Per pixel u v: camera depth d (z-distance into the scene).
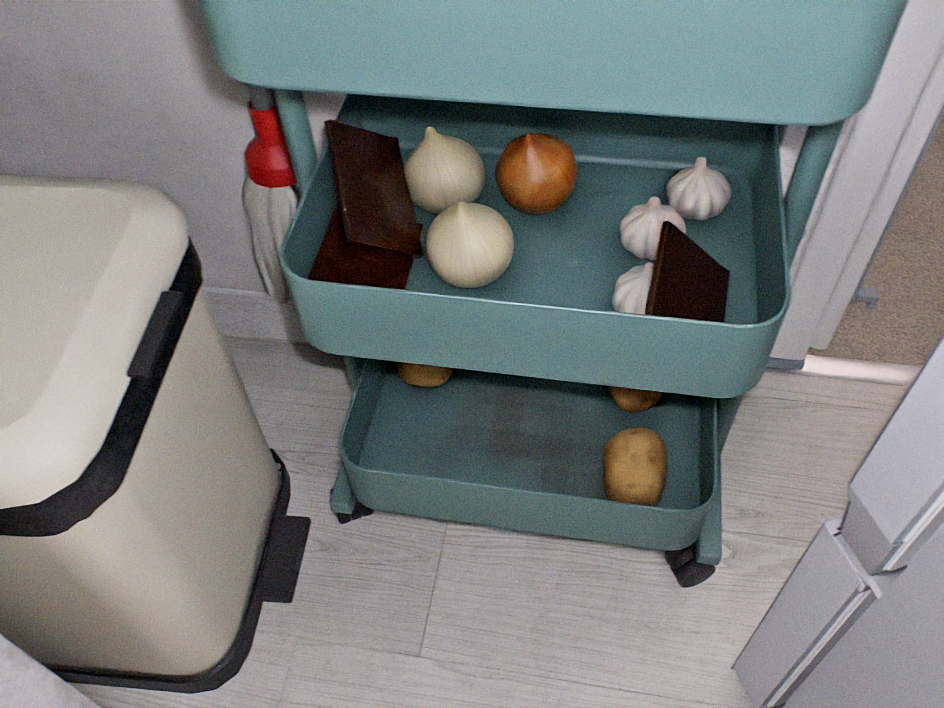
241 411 0.852
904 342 1.123
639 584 0.932
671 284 0.644
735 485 1.002
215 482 0.794
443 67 0.448
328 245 0.713
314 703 0.867
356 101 0.769
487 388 0.981
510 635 0.902
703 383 0.624
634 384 0.639
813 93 0.424
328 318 0.639
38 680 0.585
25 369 0.564
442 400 0.973
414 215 0.736
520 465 0.916
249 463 0.885
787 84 0.422
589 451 0.923
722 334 0.578
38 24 0.826
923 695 0.541
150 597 0.711
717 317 0.670
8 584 0.680
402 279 0.711
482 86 0.454
